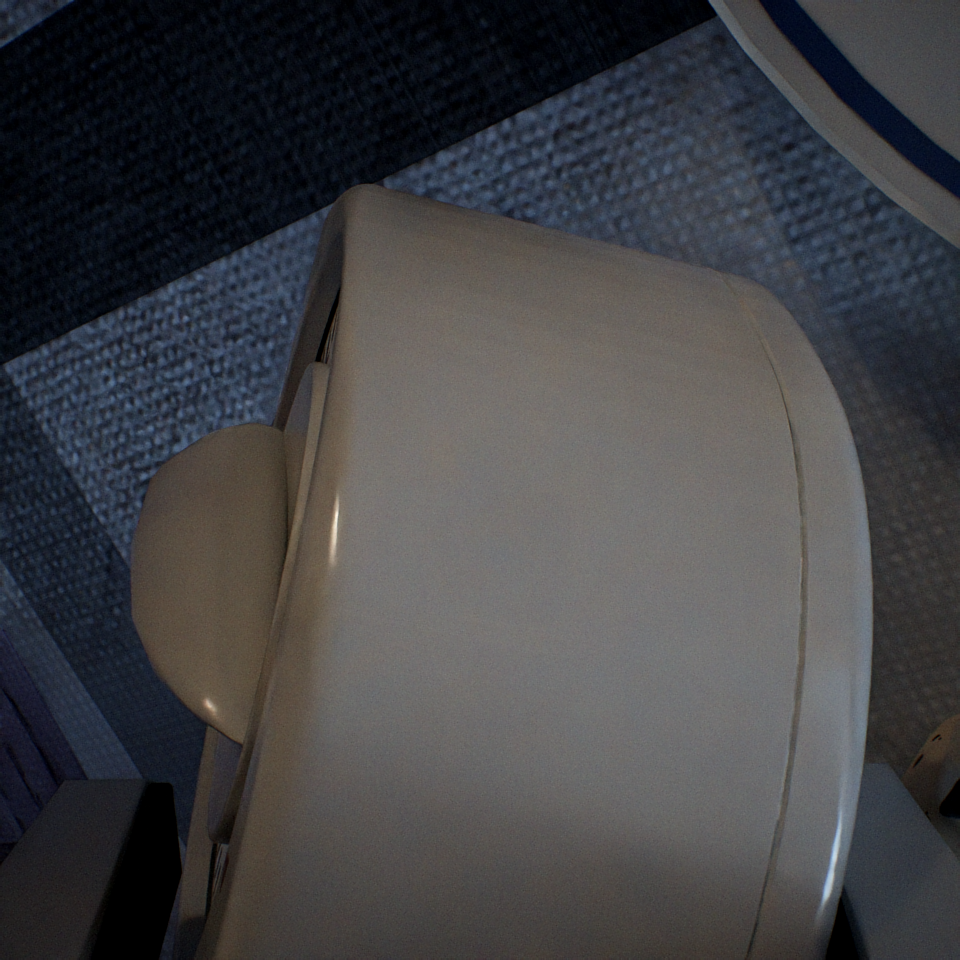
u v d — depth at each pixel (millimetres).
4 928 124
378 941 112
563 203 221
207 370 258
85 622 294
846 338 215
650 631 116
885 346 213
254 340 251
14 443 281
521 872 113
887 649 233
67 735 310
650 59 208
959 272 205
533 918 113
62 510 284
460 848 112
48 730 309
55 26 240
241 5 227
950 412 214
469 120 221
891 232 206
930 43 181
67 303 263
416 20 218
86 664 299
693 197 214
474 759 112
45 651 302
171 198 246
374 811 111
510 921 113
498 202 225
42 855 134
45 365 270
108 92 242
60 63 243
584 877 113
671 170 213
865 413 218
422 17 217
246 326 251
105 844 135
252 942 111
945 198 186
